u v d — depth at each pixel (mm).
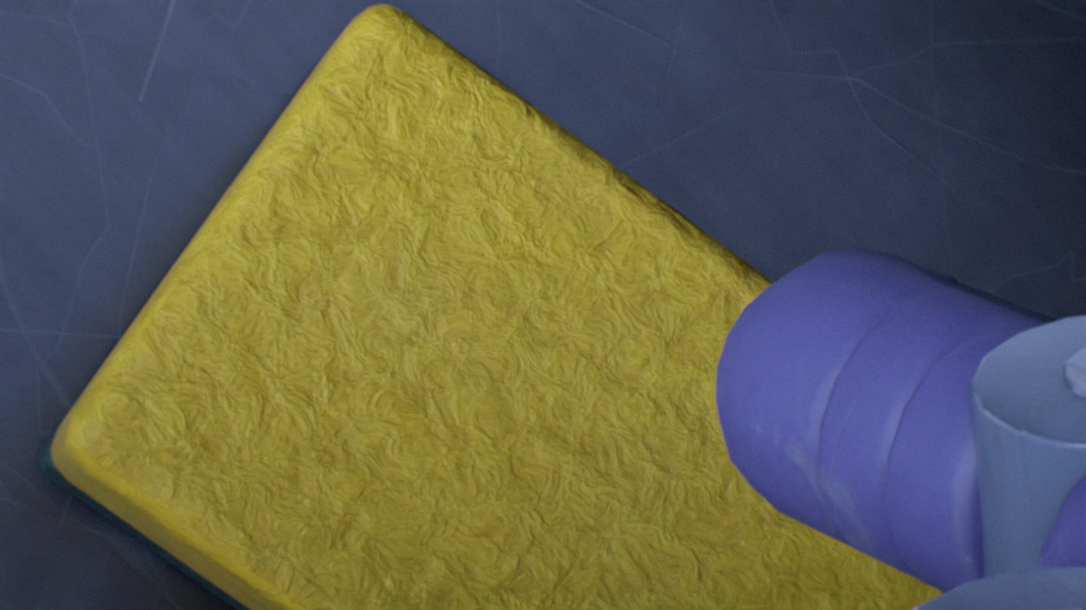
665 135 346
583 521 304
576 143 310
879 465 184
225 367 298
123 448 294
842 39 353
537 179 308
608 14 346
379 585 298
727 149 347
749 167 348
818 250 349
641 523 306
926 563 183
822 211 349
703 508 308
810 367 189
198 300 298
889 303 190
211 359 297
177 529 297
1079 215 357
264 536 296
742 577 308
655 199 312
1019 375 176
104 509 319
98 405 295
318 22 338
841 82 352
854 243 350
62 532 323
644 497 306
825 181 350
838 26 353
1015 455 171
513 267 306
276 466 298
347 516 299
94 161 330
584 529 304
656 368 308
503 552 302
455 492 302
